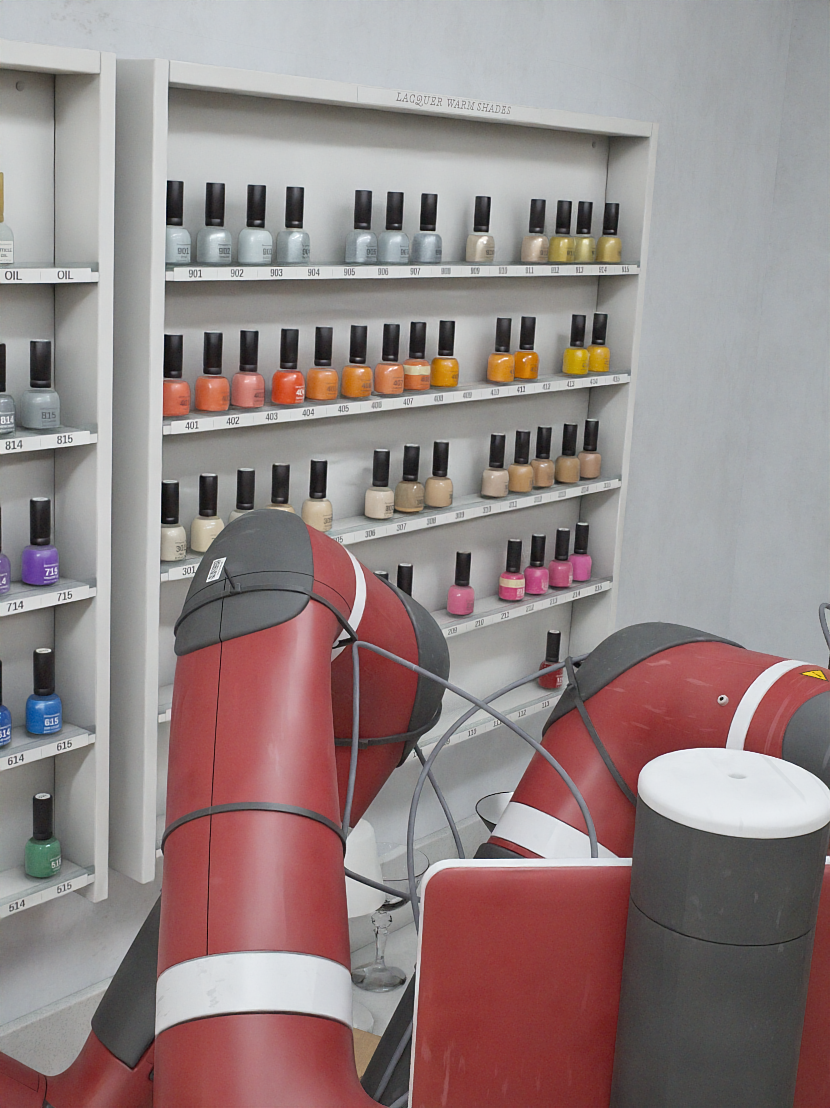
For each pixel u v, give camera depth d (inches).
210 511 56.66
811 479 90.49
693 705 36.42
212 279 53.27
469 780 76.63
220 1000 30.91
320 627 36.43
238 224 56.92
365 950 71.00
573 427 74.04
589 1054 27.12
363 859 61.30
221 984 31.07
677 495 87.42
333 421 63.02
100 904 58.79
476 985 26.53
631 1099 26.13
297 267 56.36
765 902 24.43
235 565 37.19
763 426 91.99
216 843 32.79
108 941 59.49
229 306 57.36
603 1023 27.00
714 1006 24.88
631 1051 26.06
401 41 62.57
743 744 35.14
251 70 52.89
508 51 68.03
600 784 37.78
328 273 57.69
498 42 67.37
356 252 60.06
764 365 91.38
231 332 57.69
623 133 71.16
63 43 50.15
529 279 71.62
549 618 78.53
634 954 25.84
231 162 56.07
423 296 65.93
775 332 90.61
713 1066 25.11
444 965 26.43
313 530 38.98
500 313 70.39
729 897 24.40
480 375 70.12
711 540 91.65
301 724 34.57
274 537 37.70
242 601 36.32
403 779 72.34
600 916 26.53
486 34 66.64
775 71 86.86
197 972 31.40
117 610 54.91
